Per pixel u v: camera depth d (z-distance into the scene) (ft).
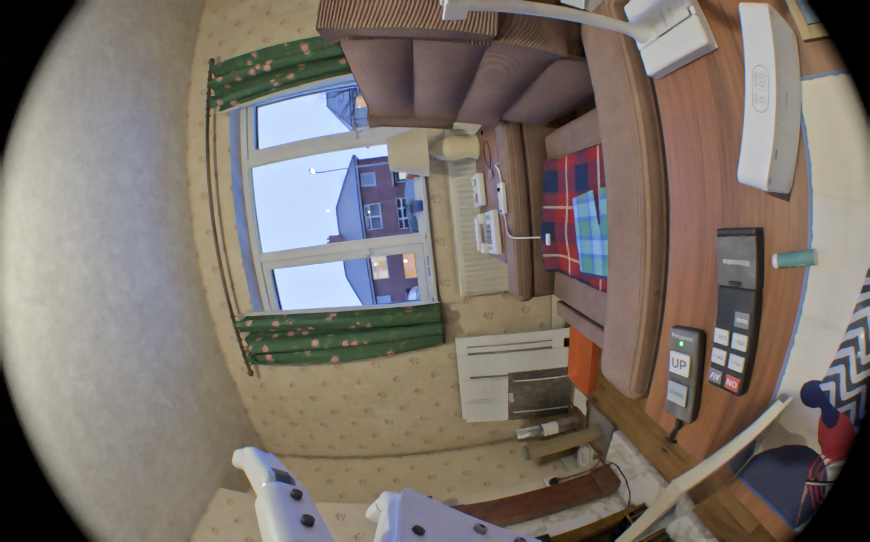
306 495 0.226
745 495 0.449
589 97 2.165
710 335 0.826
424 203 5.478
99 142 2.344
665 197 1.144
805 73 0.236
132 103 2.926
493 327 6.186
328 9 1.094
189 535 2.495
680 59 0.676
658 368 1.139
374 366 6.113
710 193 0.781
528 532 3.308
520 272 3.418
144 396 3.062
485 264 5.504
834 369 0.248
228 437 5.073
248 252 5.705
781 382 0.461
